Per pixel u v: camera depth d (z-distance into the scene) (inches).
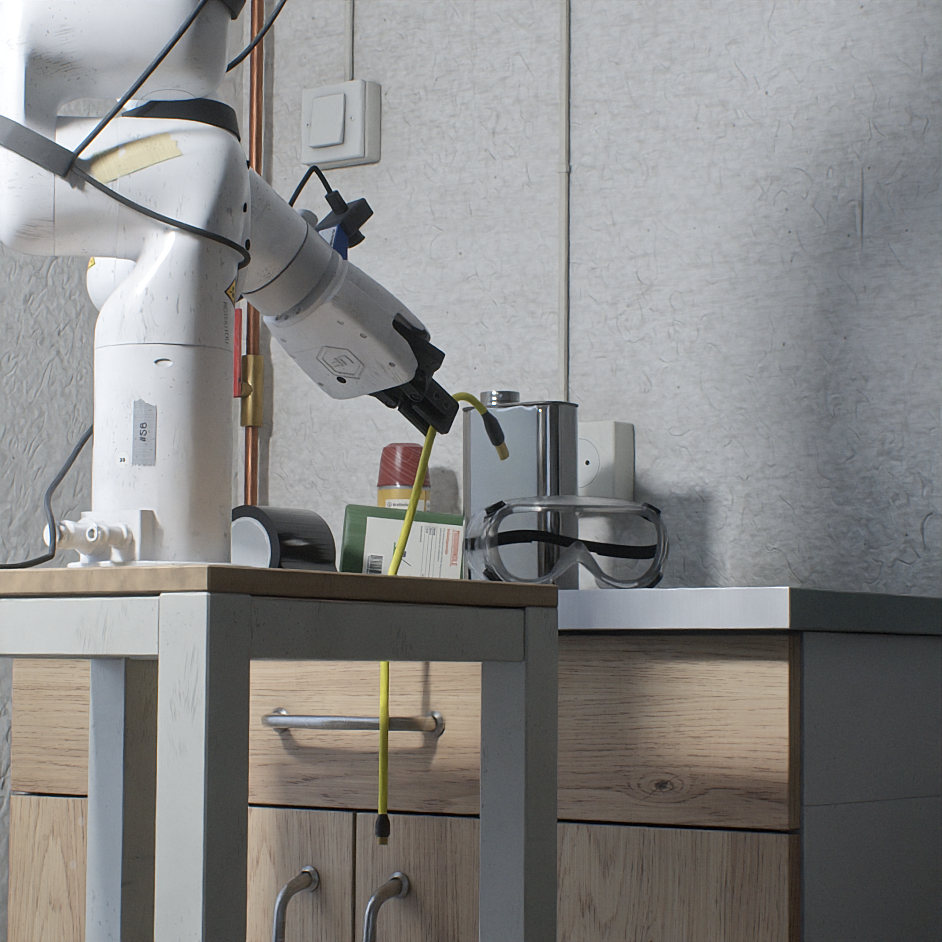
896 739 77.35
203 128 67.73
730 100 100.30
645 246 102.26
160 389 66.28
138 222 66.89
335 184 112.18
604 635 76.04
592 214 103.90
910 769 78.05
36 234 66.95
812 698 73.15
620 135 103.32
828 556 96.46
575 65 104.86
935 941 79.01
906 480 94.71
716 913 73.14
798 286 97.96
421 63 109.71
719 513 99.43
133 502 66.17
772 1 99.44
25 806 90.17
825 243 97.37
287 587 59.47
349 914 81.15
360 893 80.93
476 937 78.13
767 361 98.57
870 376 95.87
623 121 103.27
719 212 100.29
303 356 78.57
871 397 95.79
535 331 105.24
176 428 66.29
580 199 104.30
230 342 67.77
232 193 67.24
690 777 73.94
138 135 67.03
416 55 109.91
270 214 74.93
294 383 112.89
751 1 100.01
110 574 59.09
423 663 80.00
